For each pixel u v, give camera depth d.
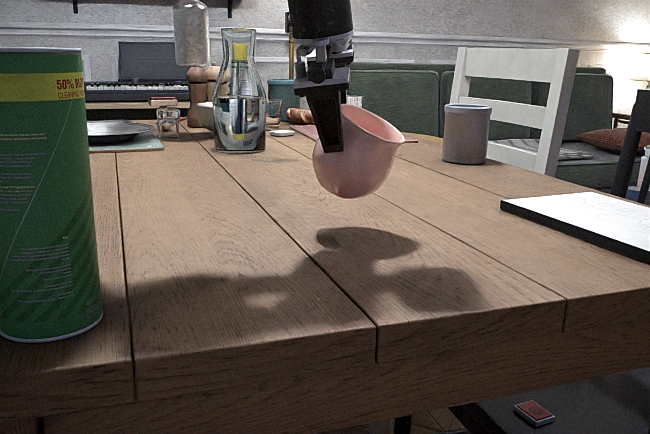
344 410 0.494
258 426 0.470
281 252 0.551
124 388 0.357
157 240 0.577
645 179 1.086
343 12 0.521
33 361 0.349
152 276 0.486
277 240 0.585
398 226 0.641
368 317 0.422
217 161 0.996
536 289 0.475
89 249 0.382
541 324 0.455
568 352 0.562
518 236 0.615
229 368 0.377
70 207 0.362
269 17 3.119
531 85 3.370
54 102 0.342
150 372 0.360
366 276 0.495
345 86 0.491
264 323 0.406
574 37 3.771
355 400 0.495
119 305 0.429
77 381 0.347
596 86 3.508
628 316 0.485
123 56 2.851
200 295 0.450
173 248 0.555
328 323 0.408
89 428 0.424
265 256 0.539
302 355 0.392
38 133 0.340
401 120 3.118
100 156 1.018
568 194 0.754
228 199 0.742
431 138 2.739
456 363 0.520
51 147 0.346
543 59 1.396
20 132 0.336
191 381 0.371
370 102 3.046
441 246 0.577
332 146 0.547
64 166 0.354
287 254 0.545
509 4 3.559
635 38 3.931
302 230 0.619
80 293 0.379
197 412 0.449
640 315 0.489
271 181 0.848
